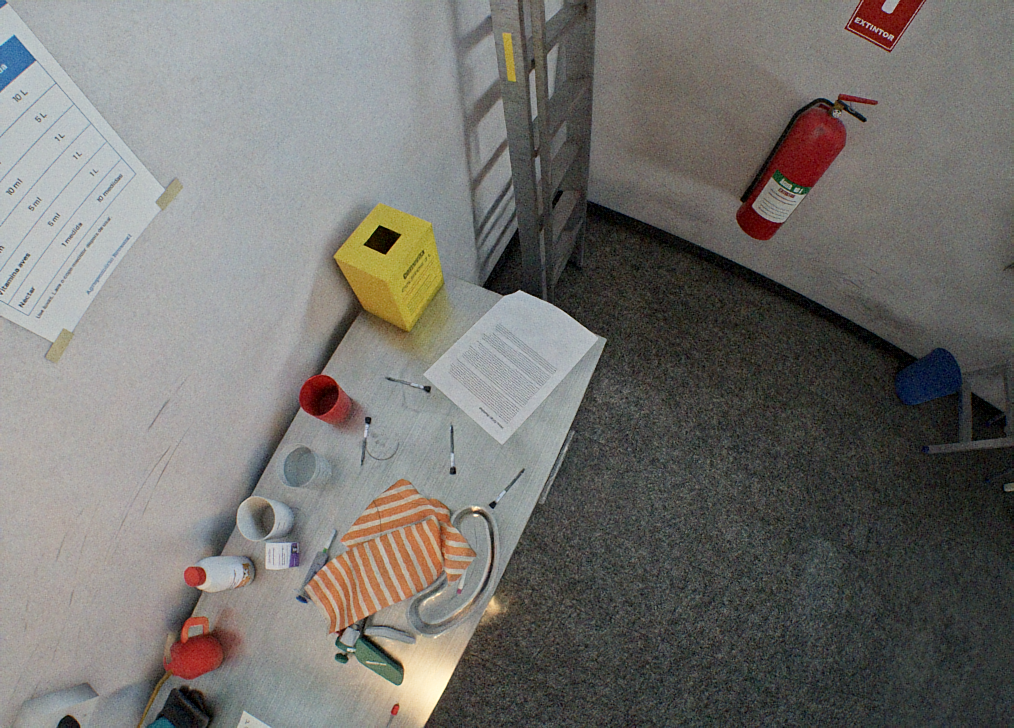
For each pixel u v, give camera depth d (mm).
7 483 292
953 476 1558
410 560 697
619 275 1946
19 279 262
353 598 654
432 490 757
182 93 347
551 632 1381
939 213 1110
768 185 1289
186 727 521
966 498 1510
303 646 638
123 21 248
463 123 1002
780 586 1420
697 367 1777
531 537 1516
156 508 536
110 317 379
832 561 1445
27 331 285
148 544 533
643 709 1258
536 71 774
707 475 1601
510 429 801
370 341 867
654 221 1943
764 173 1302
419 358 854
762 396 1728
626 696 1281
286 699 596
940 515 1488
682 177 1643
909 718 1135
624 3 1105
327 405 811
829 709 1198
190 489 606
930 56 753
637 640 1364
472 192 1269
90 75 248
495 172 1372
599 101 1499
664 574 1458
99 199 314
